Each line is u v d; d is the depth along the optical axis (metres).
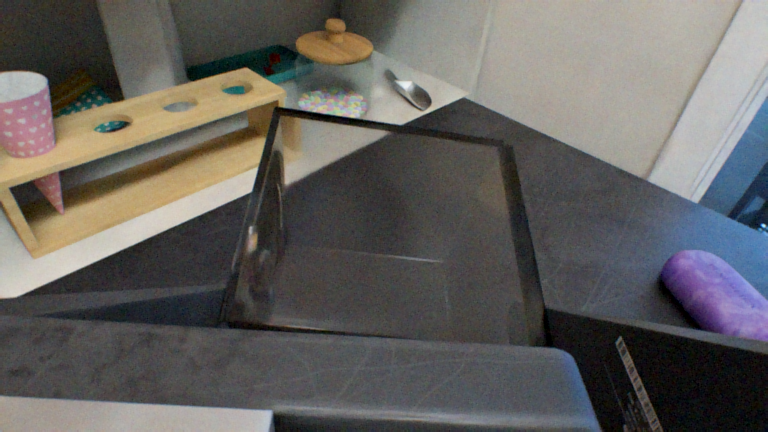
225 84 0.611
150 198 0.554
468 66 0.851
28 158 0.450
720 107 0.628
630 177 0.499
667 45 0.651
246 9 0.875
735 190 2.197
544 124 0.830
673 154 0.690
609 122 0.750
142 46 0.613
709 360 0.065
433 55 0.895
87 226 0.510
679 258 0.360
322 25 1.023
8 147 0.441
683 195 0.710
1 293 0.443
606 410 0.090
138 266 0.347
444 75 0.896
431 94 0.855
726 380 0.062
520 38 0.795
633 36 0.676
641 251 0.408
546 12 0.747
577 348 0.103
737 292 0.335
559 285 0.368
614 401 0.087
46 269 0.470
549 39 0.761
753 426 0.057
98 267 0.343
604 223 0.434
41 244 0.484
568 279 0.374
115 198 0.549
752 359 0.058
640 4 0.653
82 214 0.523
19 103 0.412
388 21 0.936
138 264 0.348
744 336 0.312
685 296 0.345
